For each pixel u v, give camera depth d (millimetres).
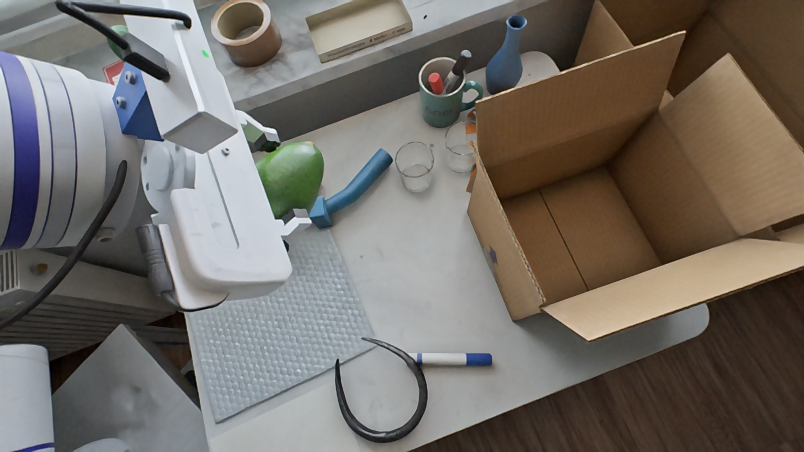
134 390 804
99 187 193
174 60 170
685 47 888
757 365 1184
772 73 738
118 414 792
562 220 634
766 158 406
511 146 486
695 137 469
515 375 573
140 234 227
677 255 558
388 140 712
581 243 620
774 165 401
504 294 584
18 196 170
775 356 1188
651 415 1168
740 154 428
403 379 584
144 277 1222
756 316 1226
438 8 644
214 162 274
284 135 833
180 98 167
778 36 711
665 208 550
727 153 440
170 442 767
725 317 1233
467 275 624
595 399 1194
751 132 413
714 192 464
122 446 755
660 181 543
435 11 642
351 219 671
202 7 689
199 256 233
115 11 148
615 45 647
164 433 774
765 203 416
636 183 593
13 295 778
